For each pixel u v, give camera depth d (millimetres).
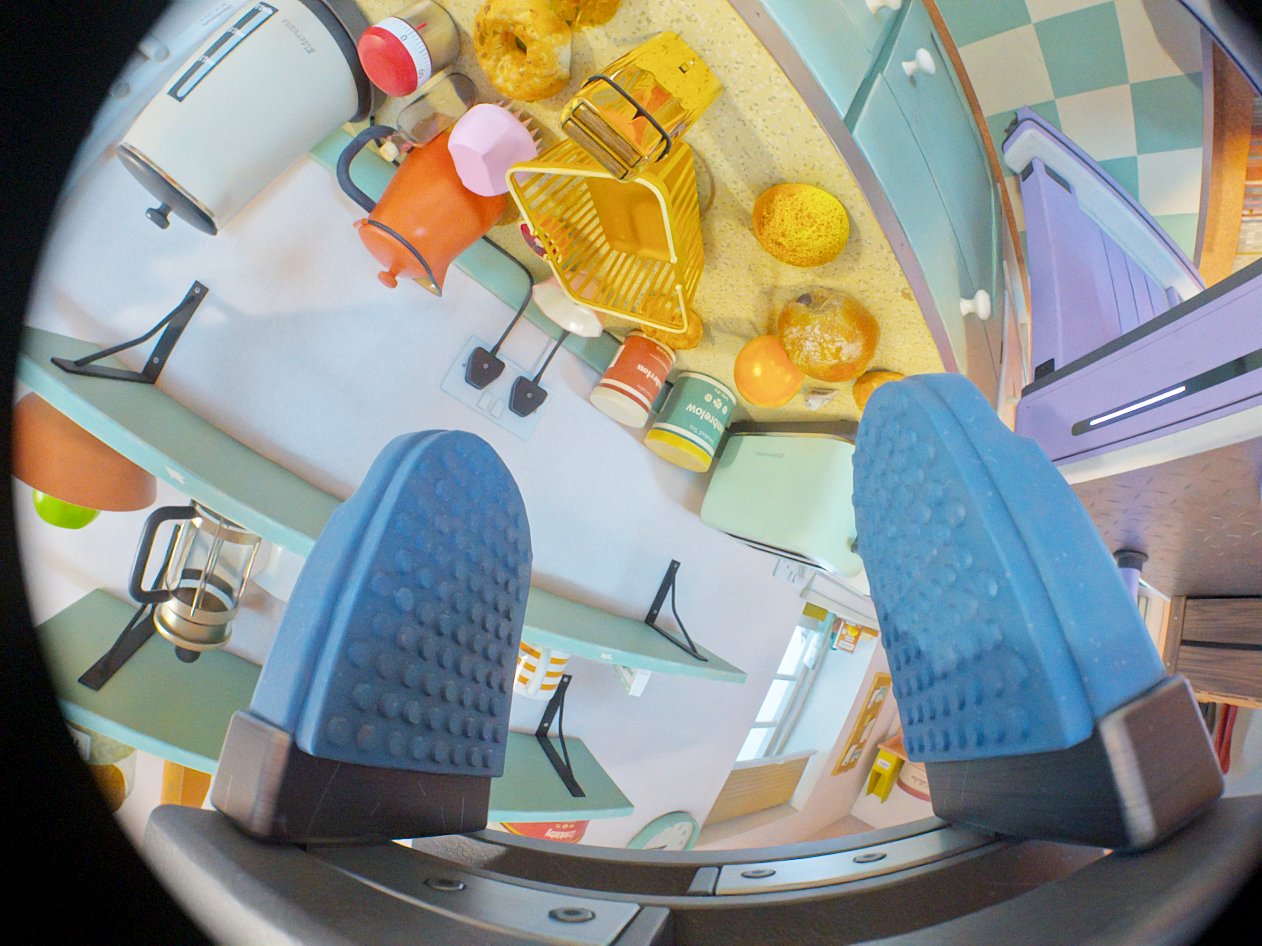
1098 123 503
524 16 161
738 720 944
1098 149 550
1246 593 257
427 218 306
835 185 244
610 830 688
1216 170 382
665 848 782
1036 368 442
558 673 472
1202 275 583
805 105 197
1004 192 801
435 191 300
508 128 250
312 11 140
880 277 303
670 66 175
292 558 286
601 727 673
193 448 204
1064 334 412
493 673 54
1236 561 231
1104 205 535
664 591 751
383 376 428
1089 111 495
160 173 110
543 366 555
